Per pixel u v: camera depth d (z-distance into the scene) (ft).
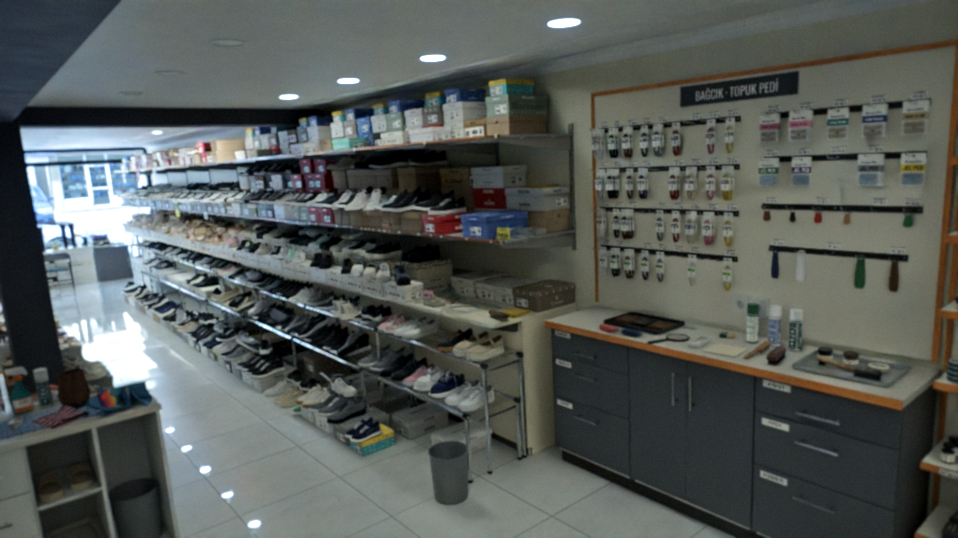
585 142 12.529
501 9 8.141
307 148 18.558
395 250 15.877
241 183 24.076
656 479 10.687
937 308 8.300
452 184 14.830
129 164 35.807
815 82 9.035
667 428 10.342
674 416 10.197
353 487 12.042
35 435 9.008
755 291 10.224
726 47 10.024
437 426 14.398
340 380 14.975
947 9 7.799
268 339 19.874
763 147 9.755
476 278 14.336
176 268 29.858
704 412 9.752
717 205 10.496
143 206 34.099
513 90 12.541
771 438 8.968
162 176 37.956
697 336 10.478
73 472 9.747
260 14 7.728
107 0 5.003
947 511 8.473
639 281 11.969
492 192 13.775
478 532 10.368
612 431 11.286
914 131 8.083
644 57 11.197
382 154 16.066
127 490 10.806
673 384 9.947
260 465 13.136
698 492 10.072
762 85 9.597
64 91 13.449
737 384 9.244
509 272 14.914
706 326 11.033
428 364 15.229
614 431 11.249
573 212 13.013
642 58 11.231
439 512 11.019
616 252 12.058
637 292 12.046
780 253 9.812
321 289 19.243
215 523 11.051
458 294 14.625
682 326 11.113
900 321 8.681
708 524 10.218
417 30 9.159
